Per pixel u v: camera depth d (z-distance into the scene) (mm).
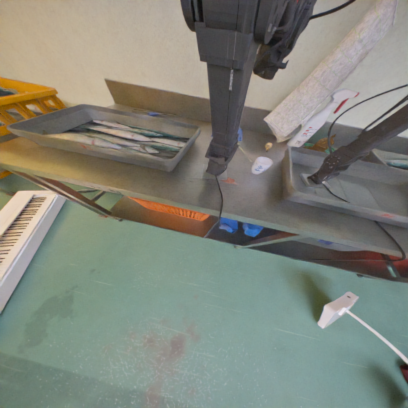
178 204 377
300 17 200
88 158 433
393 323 905
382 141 312
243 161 525
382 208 437
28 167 380
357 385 711
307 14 202
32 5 489
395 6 287
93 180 377
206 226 1004
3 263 792
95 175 390
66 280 853
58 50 597
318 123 540
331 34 409
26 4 490
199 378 667
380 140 305
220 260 1038
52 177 401
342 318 890
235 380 676
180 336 752
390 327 889
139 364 674
